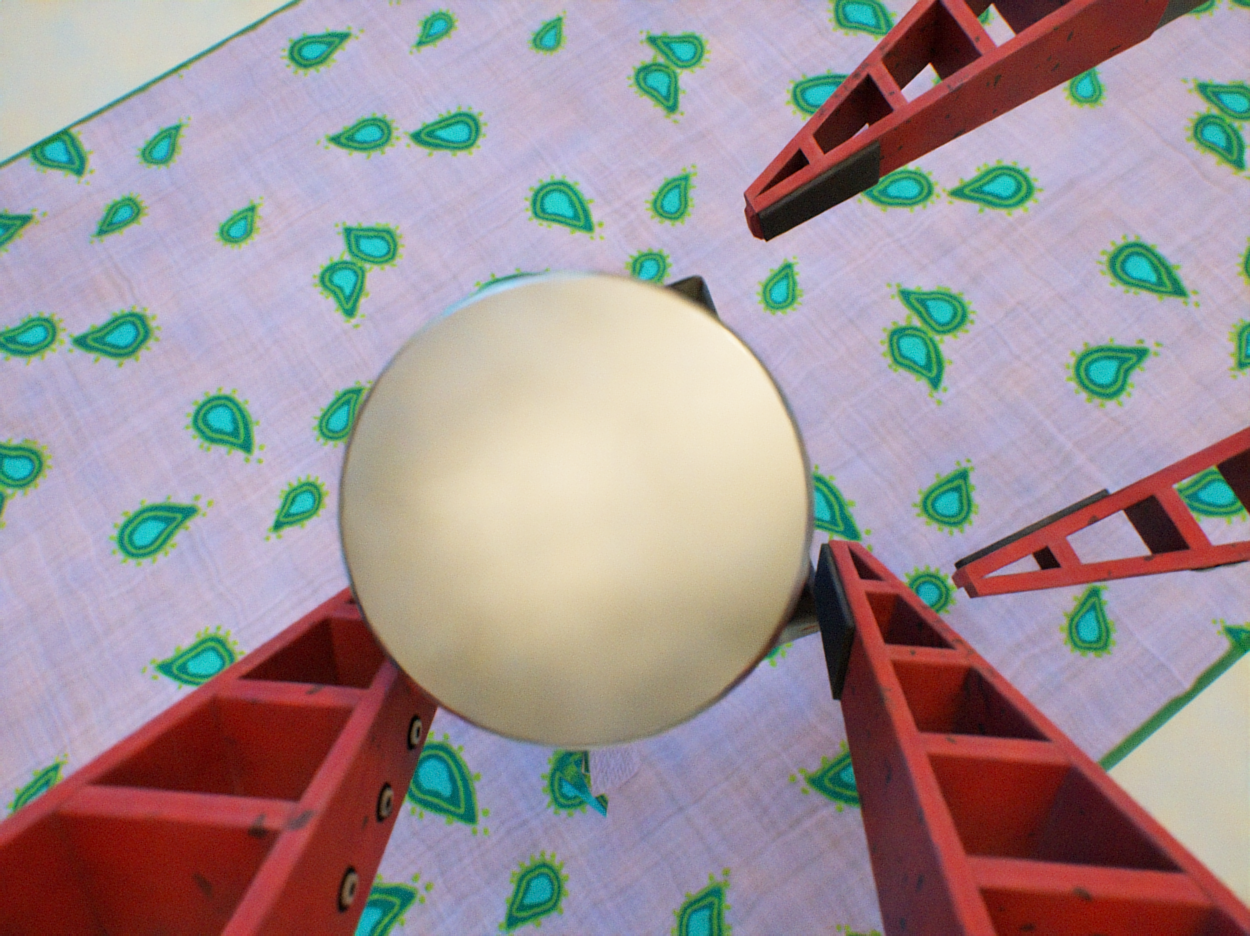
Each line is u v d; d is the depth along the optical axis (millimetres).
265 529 353
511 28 433
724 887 302
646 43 426
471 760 320
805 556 65
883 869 76
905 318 371
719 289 380
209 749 76
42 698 335
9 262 401
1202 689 317
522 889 305
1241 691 317
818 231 387
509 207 399
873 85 125
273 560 349
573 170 404
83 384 378
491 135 412
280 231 400
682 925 299
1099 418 353
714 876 304
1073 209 385
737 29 427
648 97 416
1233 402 352
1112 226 381
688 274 383
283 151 415
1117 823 69
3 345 387
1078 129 399
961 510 343
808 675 325
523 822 312
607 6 435
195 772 75
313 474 360
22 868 60
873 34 422
